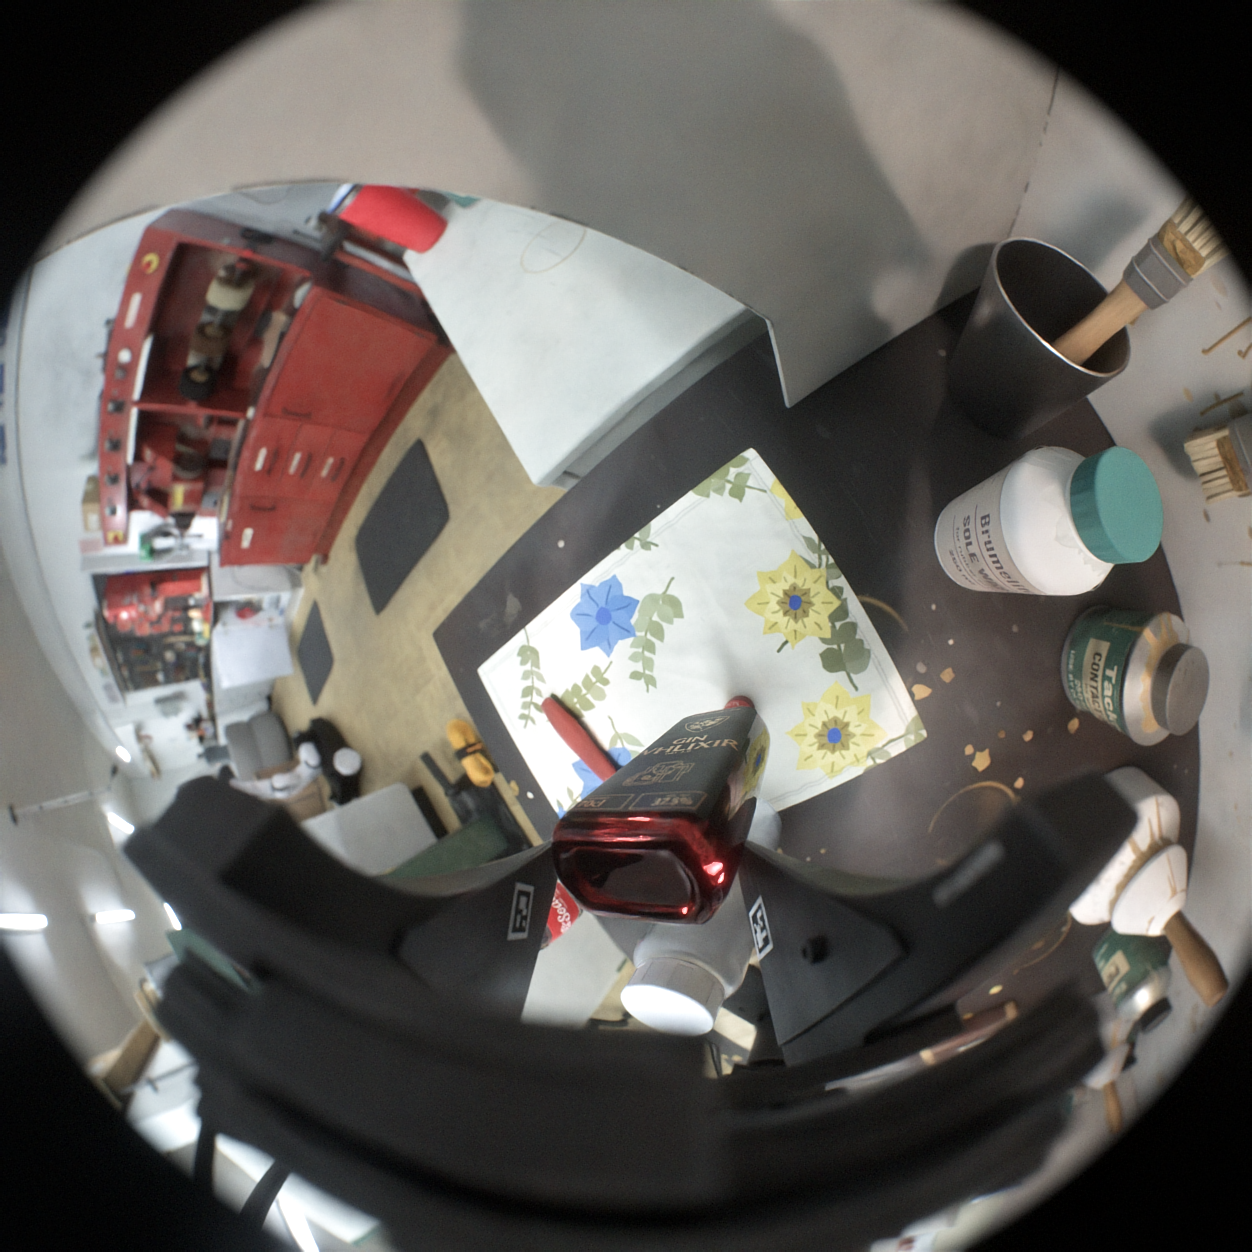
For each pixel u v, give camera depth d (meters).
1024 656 0.171
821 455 0.218
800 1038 0.053
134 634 1.585
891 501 0.203
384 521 1.872
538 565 0.319
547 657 0.323
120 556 1.126
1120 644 0.100
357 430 1.560
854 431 0.206
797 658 0.238
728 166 0.056
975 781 0.190
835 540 0.222
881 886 0.050
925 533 0.196
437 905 0.050
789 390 0.198
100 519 0.728
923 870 0.206
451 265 0.346
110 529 0.791
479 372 0.332
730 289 0.106
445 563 1.662
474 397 1.509
